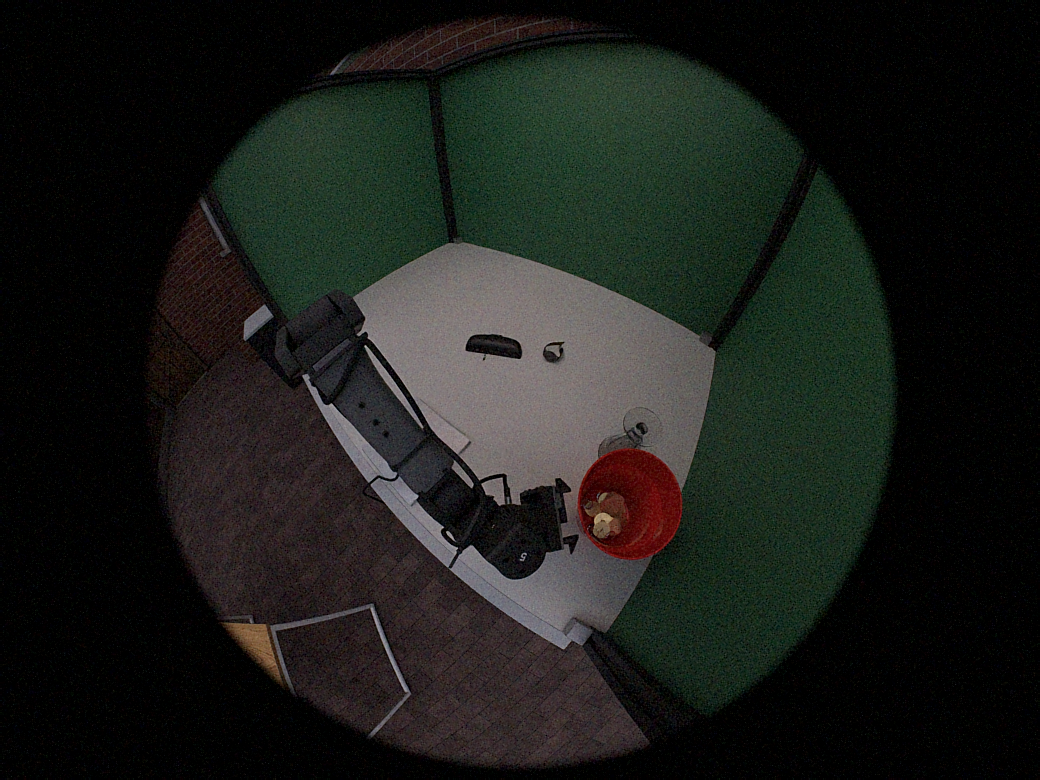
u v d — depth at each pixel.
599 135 0.500
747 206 0.393
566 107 0.466
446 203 1.033
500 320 0.810
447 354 0.723
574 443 0.563
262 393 1.720
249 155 0.260
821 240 0.196
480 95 0.529
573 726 0.513
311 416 1.587
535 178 0.746
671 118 0.344
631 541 0.362
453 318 0.821
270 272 0.572
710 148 0.346
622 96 0.360
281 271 0.610
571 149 0.586
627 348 0.739
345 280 0.881
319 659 0.613
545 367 0.692
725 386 0.532
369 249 0.894
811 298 0.228
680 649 0.156
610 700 0.597
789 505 0.158
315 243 0.670
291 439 1.459
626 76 0.301
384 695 0.570
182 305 1.287
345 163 0.557
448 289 0.934
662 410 0.609
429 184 0.912
